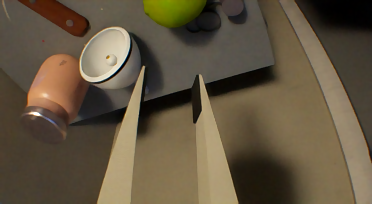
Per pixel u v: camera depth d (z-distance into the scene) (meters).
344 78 0.504
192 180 0.520
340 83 0.489
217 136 0.145
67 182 0.500
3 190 0.344
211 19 0.322
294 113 0.512
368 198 0.324
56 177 0.475
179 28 0.335
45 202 0.427
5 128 0.385
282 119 0.516
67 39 0.349
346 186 0.369
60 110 0.324
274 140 0.495
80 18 0.314
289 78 0.574
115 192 0.108
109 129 0.697
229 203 0.118
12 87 0.419
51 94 0.319
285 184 0.429
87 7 0.308
